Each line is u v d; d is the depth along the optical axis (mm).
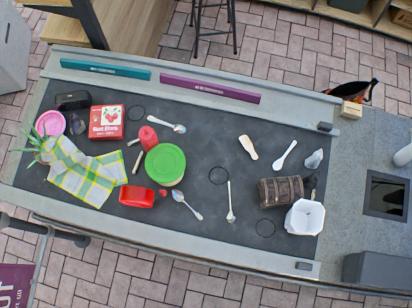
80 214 1164
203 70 1315
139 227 1153
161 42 2359
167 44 2354
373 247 1142
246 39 2365
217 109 1277
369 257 974
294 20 2419
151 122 1269
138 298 1901
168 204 1187
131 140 1250
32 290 1420
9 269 1206
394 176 1212
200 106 1286
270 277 1353
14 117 2210
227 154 1236
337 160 1230
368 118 1277
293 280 1349
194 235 1172
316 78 2285
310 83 2273
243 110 1269
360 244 1146
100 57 1356
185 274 1940
